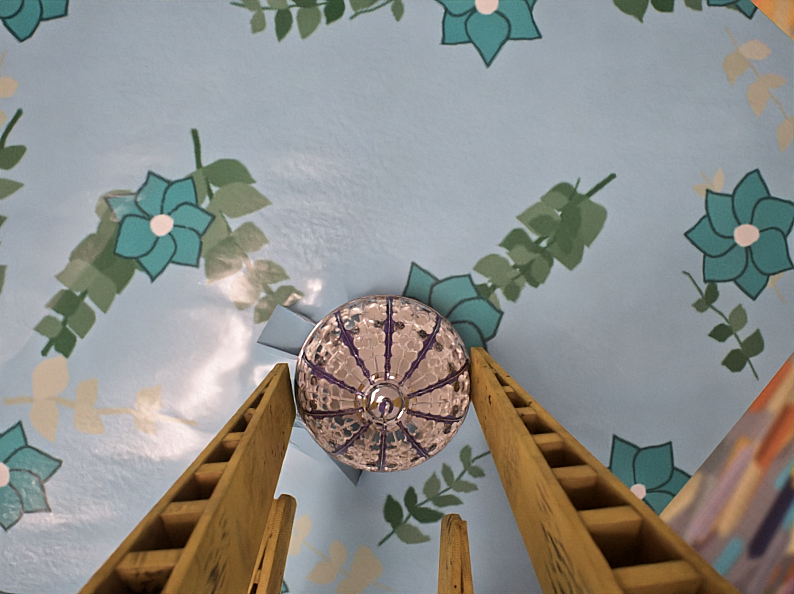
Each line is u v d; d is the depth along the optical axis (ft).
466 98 0.532
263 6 0.514
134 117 0.506
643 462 0.556
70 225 0.506
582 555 0.204
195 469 0.285
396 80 0.522
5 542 0.506
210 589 0.228
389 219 0.530
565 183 0.542
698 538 0.565
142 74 0.505
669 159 0.550
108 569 0.210
